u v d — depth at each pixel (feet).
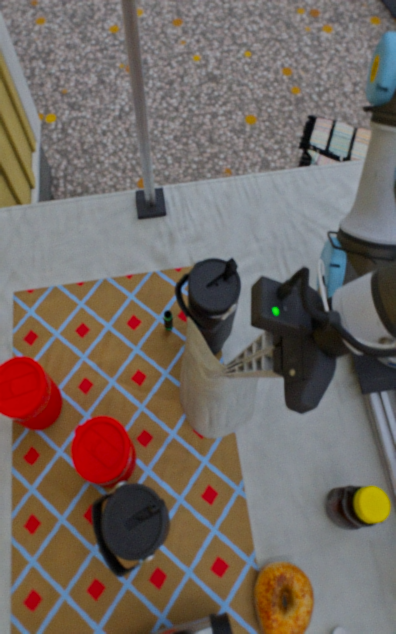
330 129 6.861
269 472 2.451
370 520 1.924
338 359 2.680
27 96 5.410
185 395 2.337
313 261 2.918
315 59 7.438
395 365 2.504
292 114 7.009
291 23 7.750
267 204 3.076
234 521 2.360
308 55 7.472
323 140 6.786
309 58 7.447
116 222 3.026
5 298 2.826
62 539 2.329
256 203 3.079
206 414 2.192
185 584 2.255
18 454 2.483
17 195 4.728
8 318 2.778
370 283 1.343
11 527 2.350
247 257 2.929
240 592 2.242
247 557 2.299
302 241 2.972
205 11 7.863
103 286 2.852
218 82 7.255
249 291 2.841
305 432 2.528
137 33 1.976
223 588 2.249
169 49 7.528
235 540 2.327
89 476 2.054
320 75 7.308
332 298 1.473
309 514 2.374
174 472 2.449
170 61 7.427
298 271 1.320
